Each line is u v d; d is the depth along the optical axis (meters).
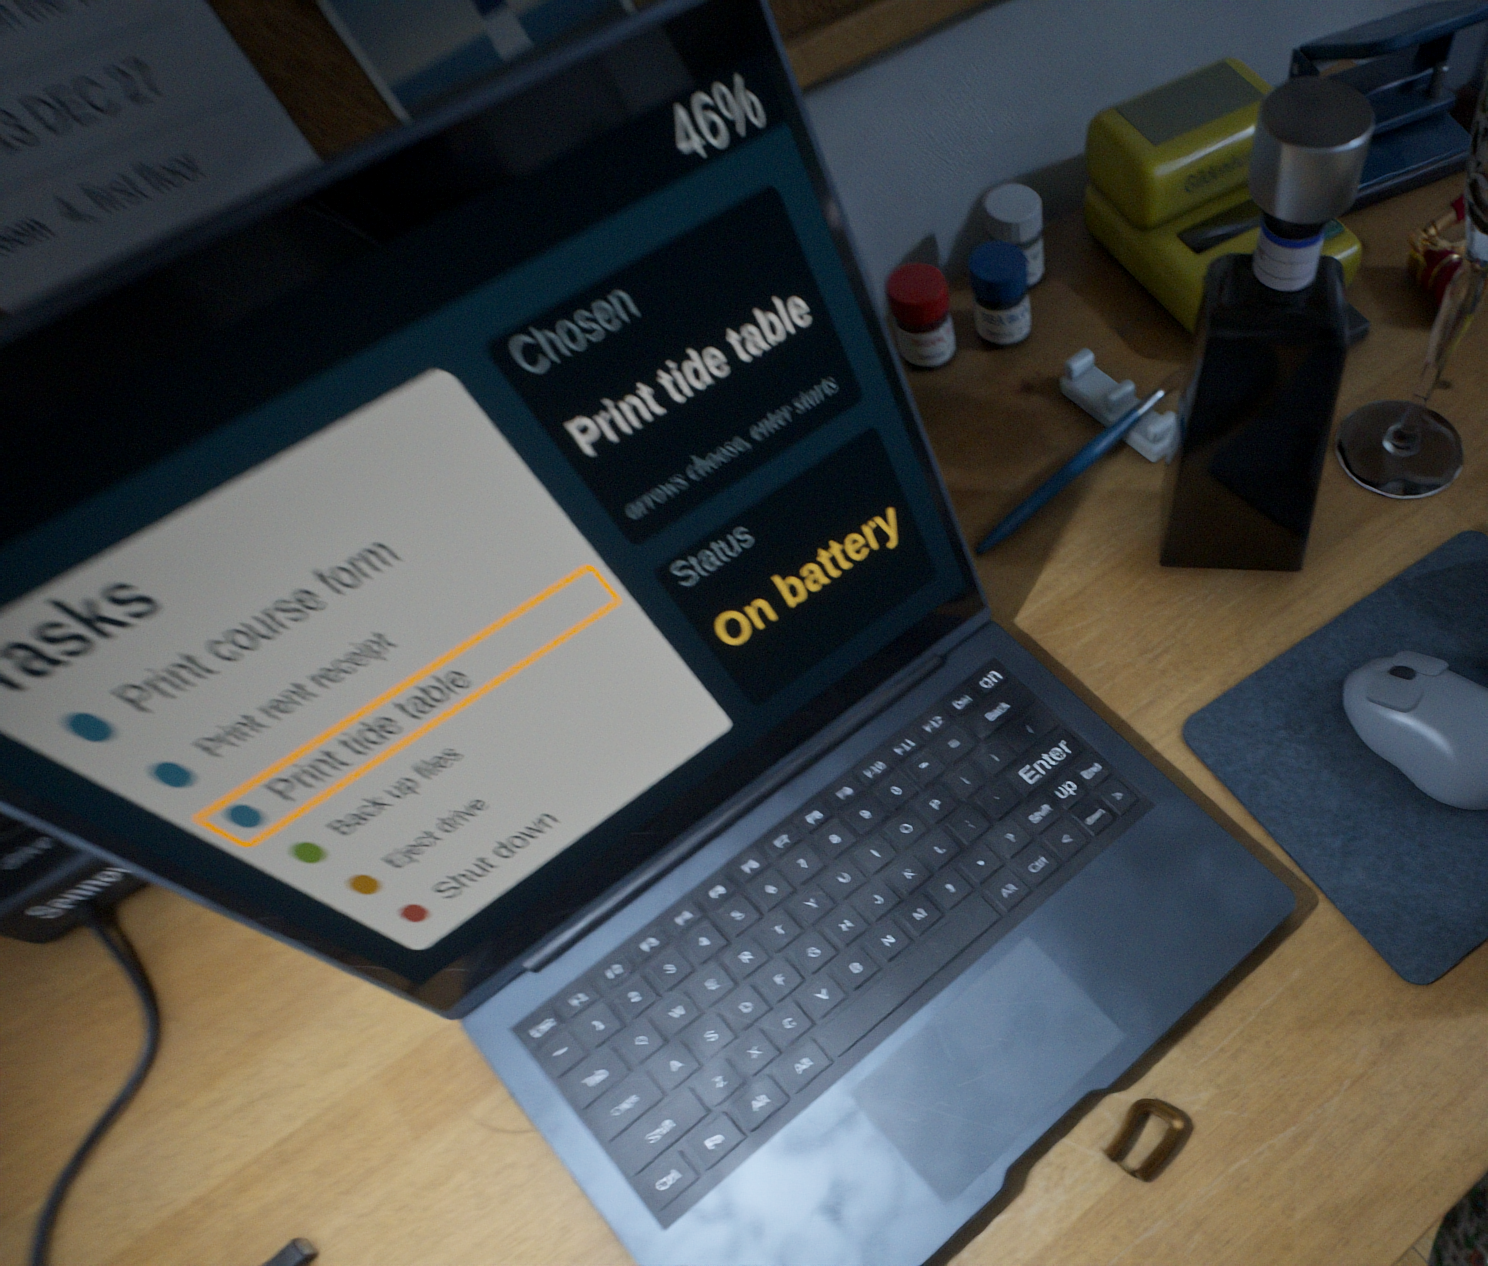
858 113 0.425
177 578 0.218
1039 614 0.425
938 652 0.396
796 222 0.262
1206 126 0.449
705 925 0.357
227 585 0.224
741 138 0.241
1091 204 0.487
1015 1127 0.333
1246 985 0.366
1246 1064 0.355
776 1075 0.339
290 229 0.197
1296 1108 0.349
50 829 0.229
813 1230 0.321
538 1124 0.332
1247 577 0.433
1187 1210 0.336
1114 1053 0.343
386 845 0.287
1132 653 0.418
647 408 0.264
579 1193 0.336
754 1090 0.336
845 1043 0.342
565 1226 0.332
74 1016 0.356
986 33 0.436
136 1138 0.341
